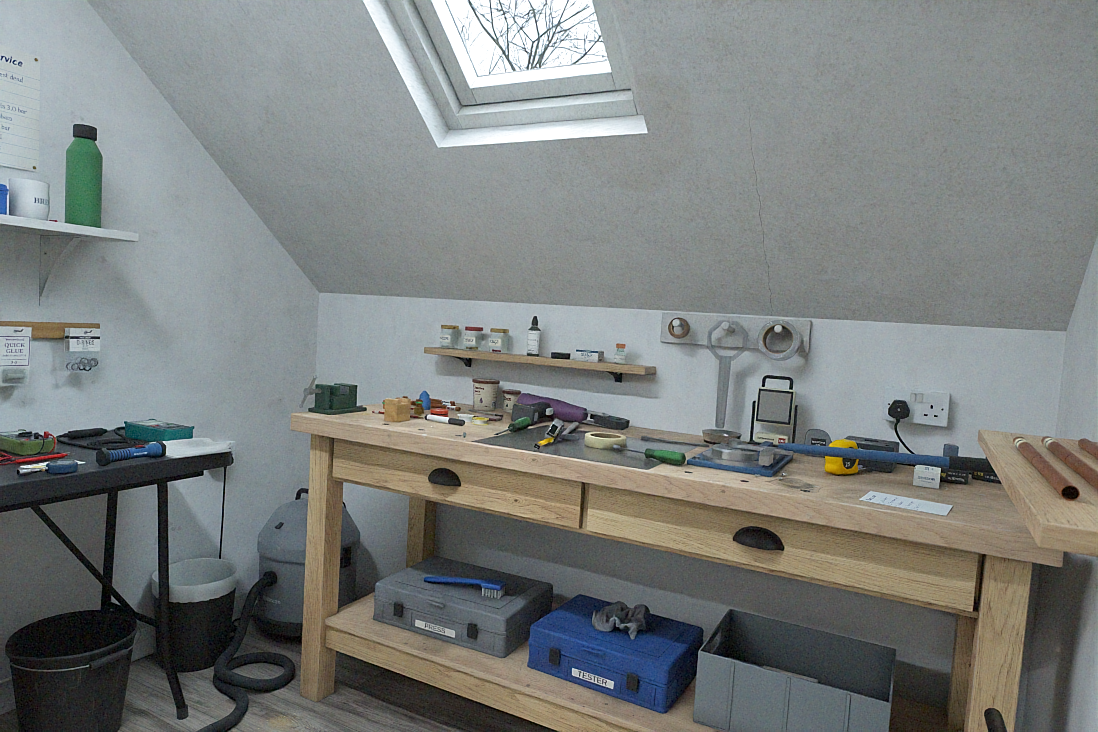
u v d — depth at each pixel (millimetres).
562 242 2062
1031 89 1287
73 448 1846
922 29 1271
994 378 1756
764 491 1416
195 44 1945
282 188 2334
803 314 1949
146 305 2184
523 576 2401
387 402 1987
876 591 1378
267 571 2381
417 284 2506
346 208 2298
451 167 1976
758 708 1577
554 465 1634
